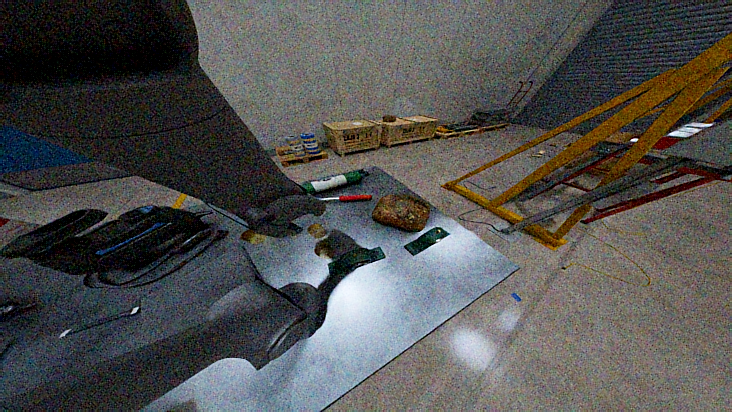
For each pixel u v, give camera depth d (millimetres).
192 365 107
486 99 3744
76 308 270
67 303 276
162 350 101
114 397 78
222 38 1486
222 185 81
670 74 585
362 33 1868
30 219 1479
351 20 1742
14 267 331
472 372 680
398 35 2028
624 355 716
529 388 643
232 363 215
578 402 614
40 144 1605
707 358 706
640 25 2462
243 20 1453
